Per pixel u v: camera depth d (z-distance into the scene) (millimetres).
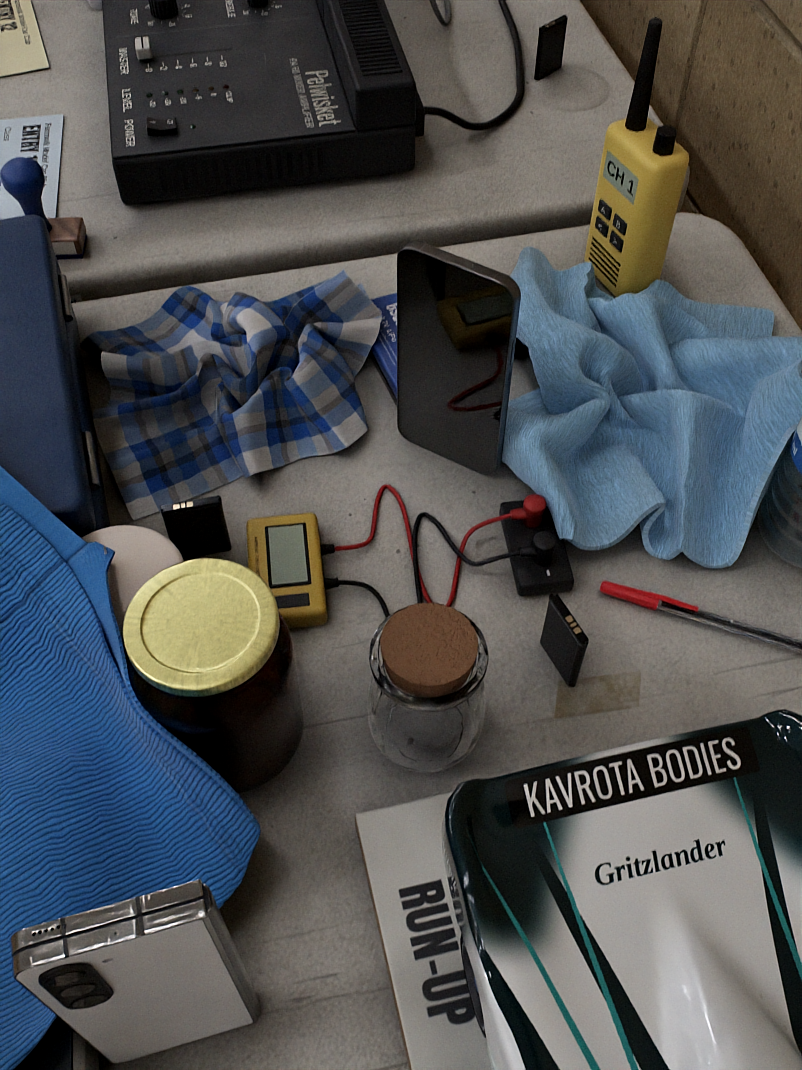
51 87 919
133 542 536
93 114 894
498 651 586
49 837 476
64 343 614
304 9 904
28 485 540
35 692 523
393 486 655
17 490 528
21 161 730
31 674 524
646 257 721
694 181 1118
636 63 1202
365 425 674
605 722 561
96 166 850
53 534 521
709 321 739
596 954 420
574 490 640
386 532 634
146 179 795
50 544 520
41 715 519
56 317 616
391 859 498
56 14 993
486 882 430
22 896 460
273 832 525
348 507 645
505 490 654
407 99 785
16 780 492
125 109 814
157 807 497
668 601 594
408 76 780
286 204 822
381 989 481
